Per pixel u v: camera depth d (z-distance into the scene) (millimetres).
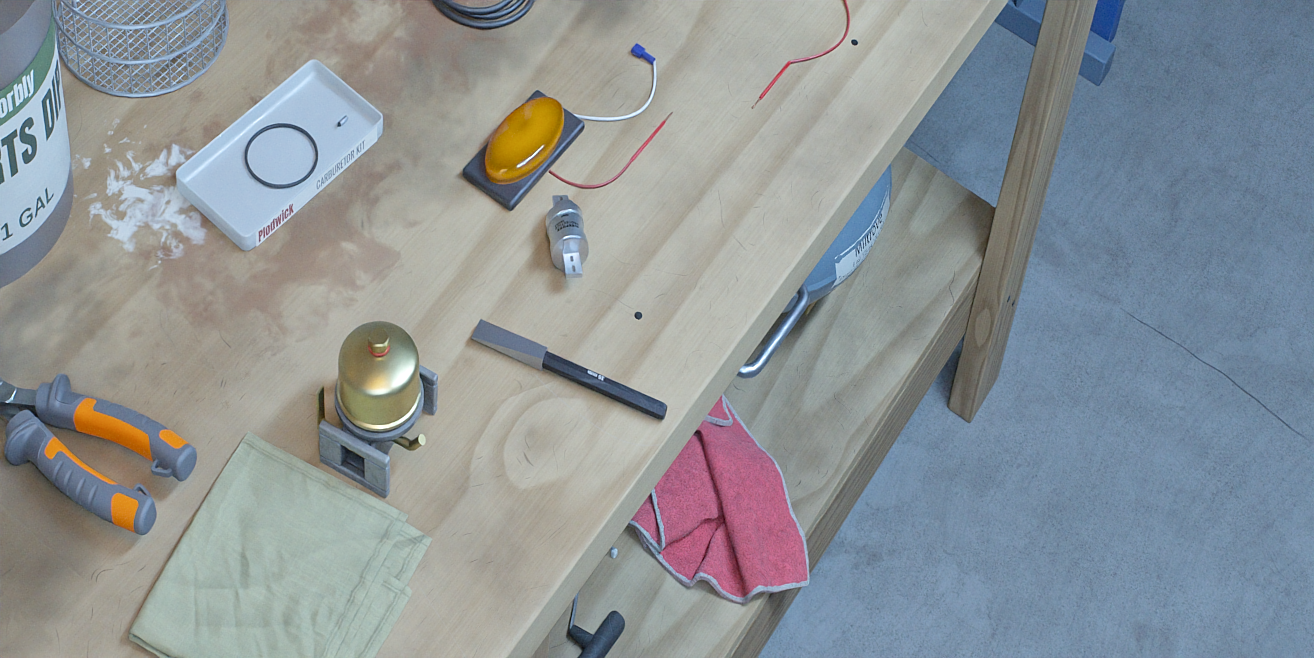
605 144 1530
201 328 1380
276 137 1491
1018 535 2552
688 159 1531
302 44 1558
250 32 1559
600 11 1620
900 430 2462
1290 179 3006
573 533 1314
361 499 1307
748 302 1451
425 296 1420
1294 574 2565
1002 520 2563
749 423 2310
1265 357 2784
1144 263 2866
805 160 1545
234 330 1382
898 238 2513
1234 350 2785
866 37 1638
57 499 1283
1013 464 2619
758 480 2219
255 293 1404
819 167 1542
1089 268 2847
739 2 1646
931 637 2444
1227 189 2977
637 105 1560
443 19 1592
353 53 1558
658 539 2181
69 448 1308
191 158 1473
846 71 1611
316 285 1414
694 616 2145
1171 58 3140
